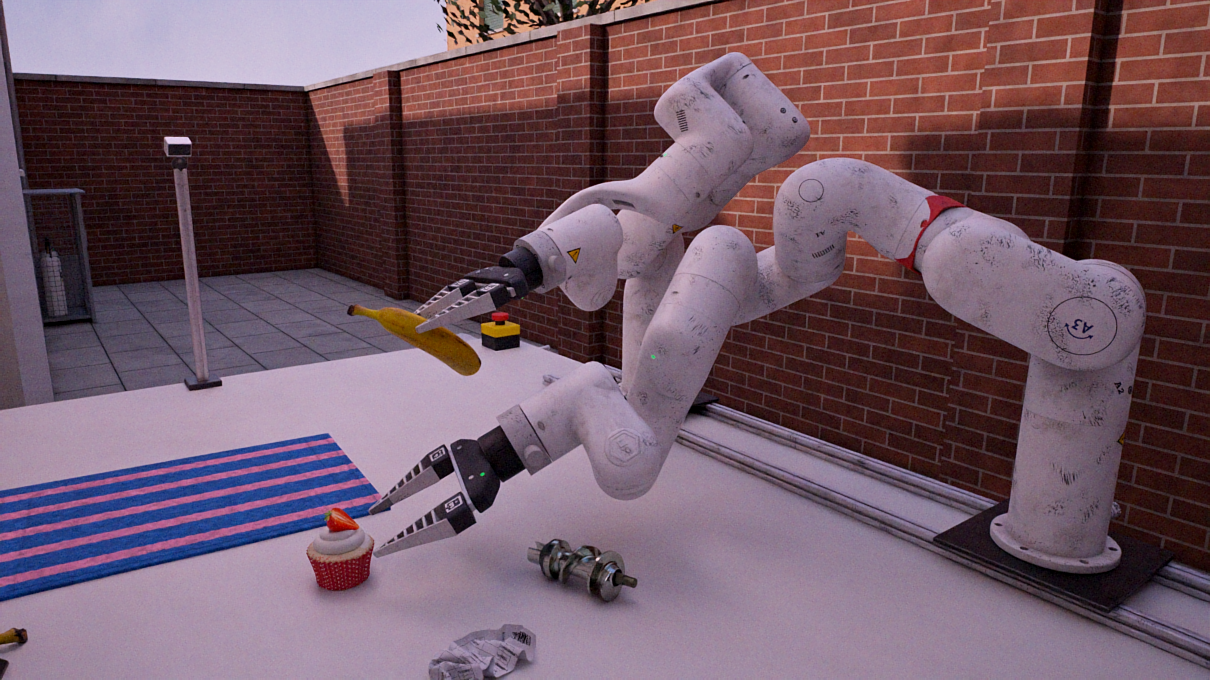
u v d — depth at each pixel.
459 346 0.912
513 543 0.894
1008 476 2.862
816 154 3.487
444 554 0.869
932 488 1.006
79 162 7.796
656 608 0.765
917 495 1.022
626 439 0.782
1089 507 0.774
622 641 0.712
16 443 1.198
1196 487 2.473
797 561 0.854
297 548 0.880
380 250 7.786
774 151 1.096
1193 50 2.329
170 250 8.451
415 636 0.718
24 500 0.987
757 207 3.804
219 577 0.817
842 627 0.733
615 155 4.627
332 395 1.452
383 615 0.751
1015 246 0.711
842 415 3.560
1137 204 2.506
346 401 1.417
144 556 0.851
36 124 7.522
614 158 4.638
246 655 0.688
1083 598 0.732
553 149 5.134
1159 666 0.670
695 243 0.888
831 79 3.372
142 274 8.327
